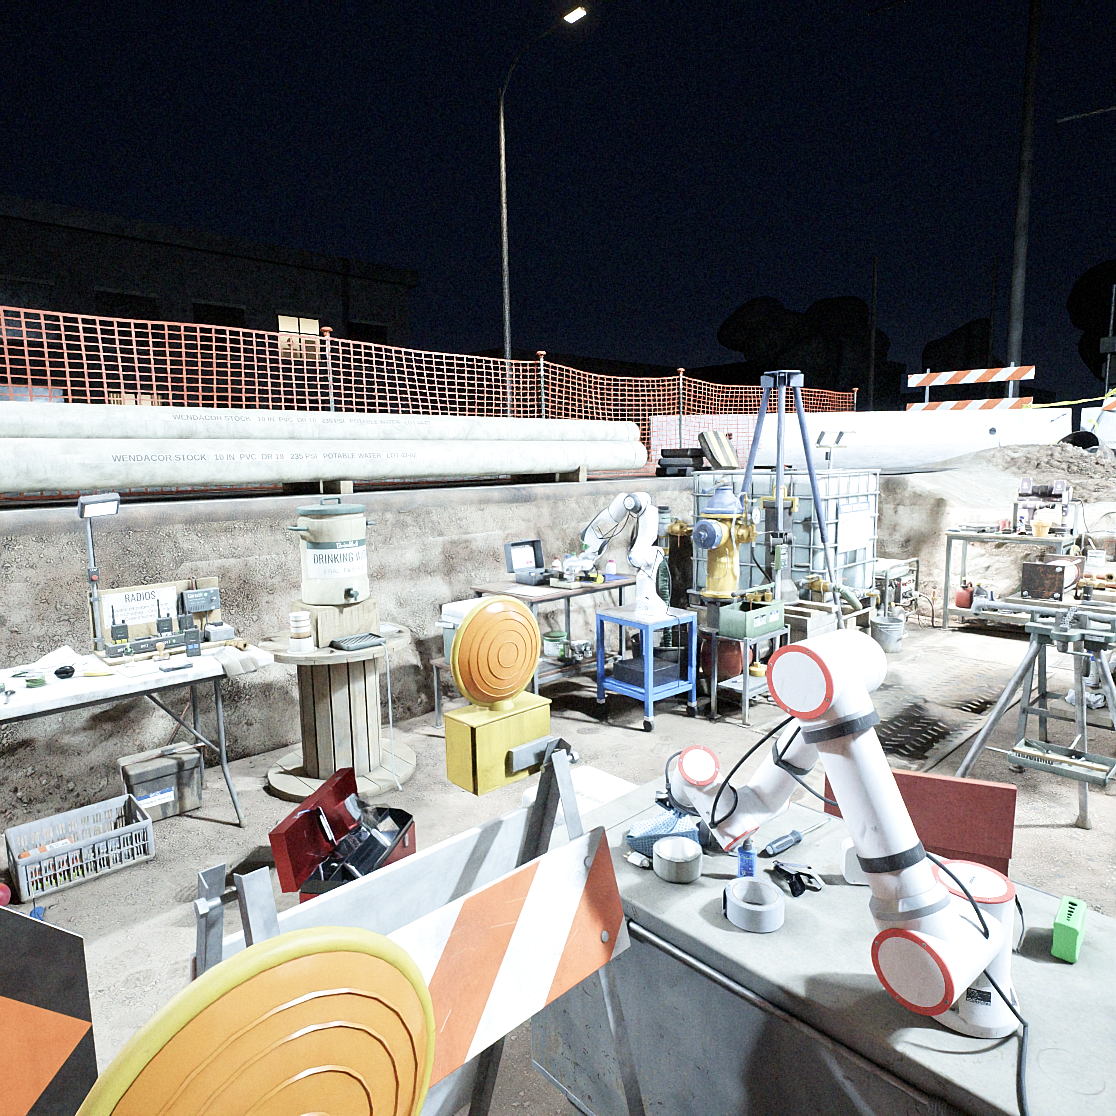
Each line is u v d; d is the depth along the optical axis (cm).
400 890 114.3
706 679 479.1
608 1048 155.9
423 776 362.7
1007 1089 101.7
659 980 142.8
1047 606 333.9
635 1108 116.2
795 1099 122.5
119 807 335.9
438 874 119.3
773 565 451.1
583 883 117.2
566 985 111.0
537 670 431.0
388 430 569.0
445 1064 96.1
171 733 376.0
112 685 274.0
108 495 308.7
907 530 738.4
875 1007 117.1
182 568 402.4
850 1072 114.5
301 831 253.0
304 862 251.7
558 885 113.9
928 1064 106.1
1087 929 135.2
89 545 312.7
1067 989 120.3
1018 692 470.8
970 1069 105.1
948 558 632.2
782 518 478.6
